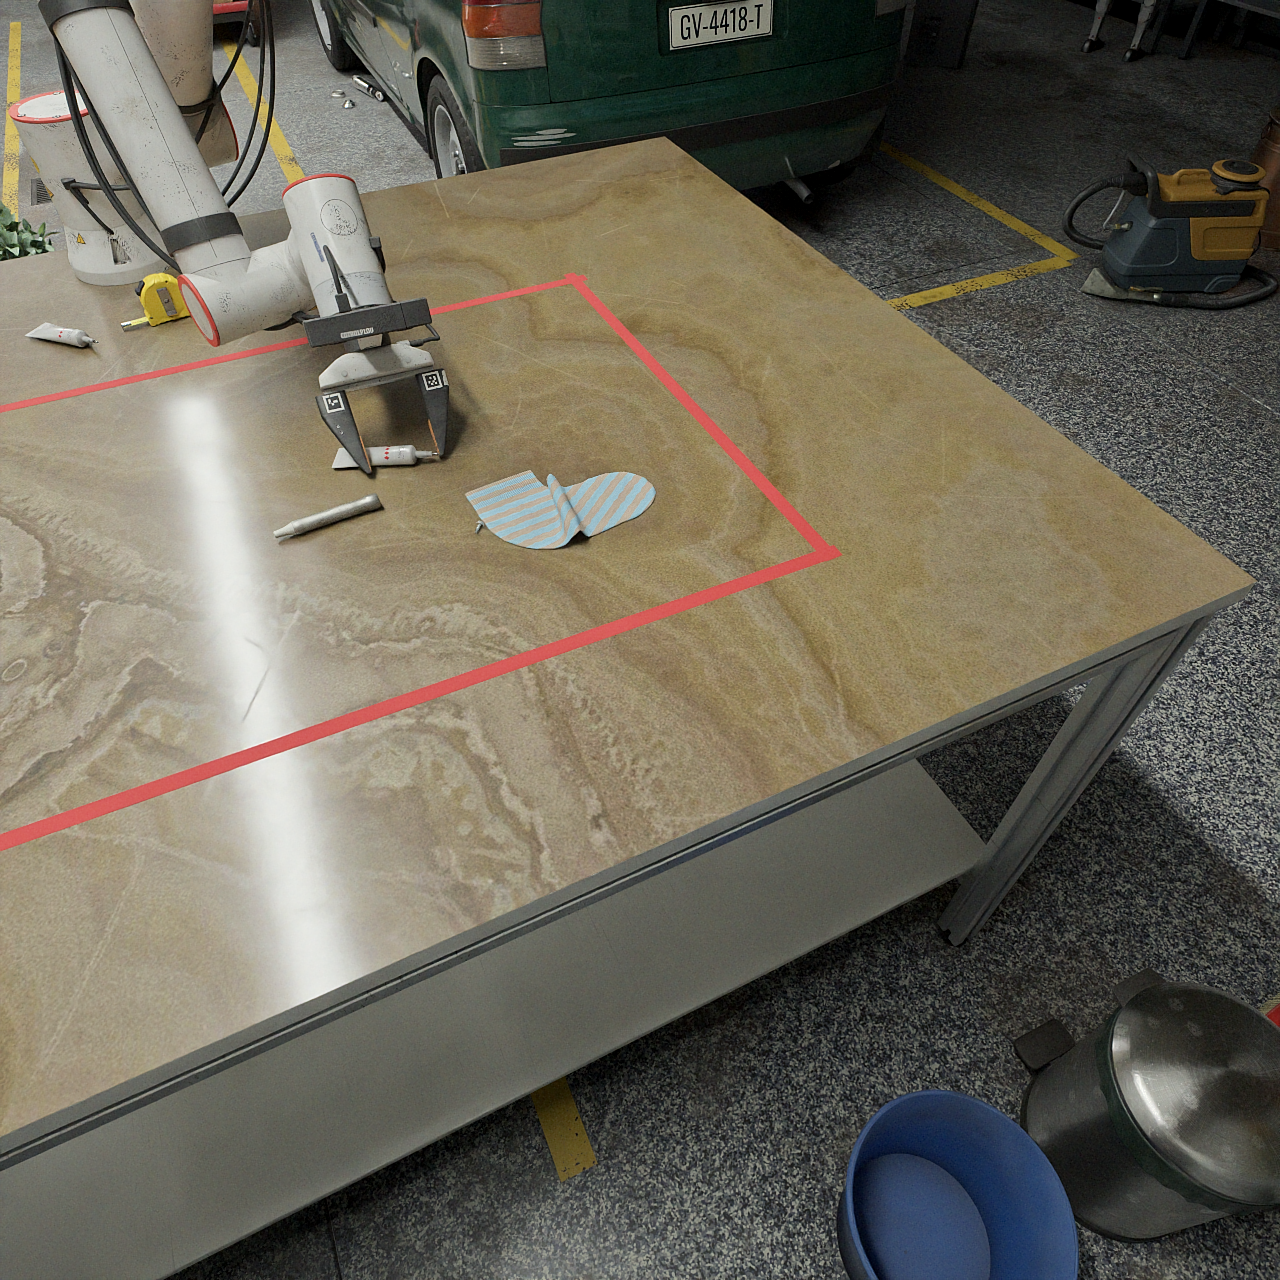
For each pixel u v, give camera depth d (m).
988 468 0.974
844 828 1.437
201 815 0.692
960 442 1.006
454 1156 1.336
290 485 0.962
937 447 1.000
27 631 0.822
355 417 1.045
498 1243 1.263
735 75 2.761
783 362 1.119
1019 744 1.825
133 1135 1.148
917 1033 1.449
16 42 5.067
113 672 0.789
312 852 0.671
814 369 1.108
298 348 1.148
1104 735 1.032
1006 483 0.957
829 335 1.161
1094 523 0.913
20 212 3.557
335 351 1.142
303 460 0.991
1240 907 1.589
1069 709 1.884
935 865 1.393
